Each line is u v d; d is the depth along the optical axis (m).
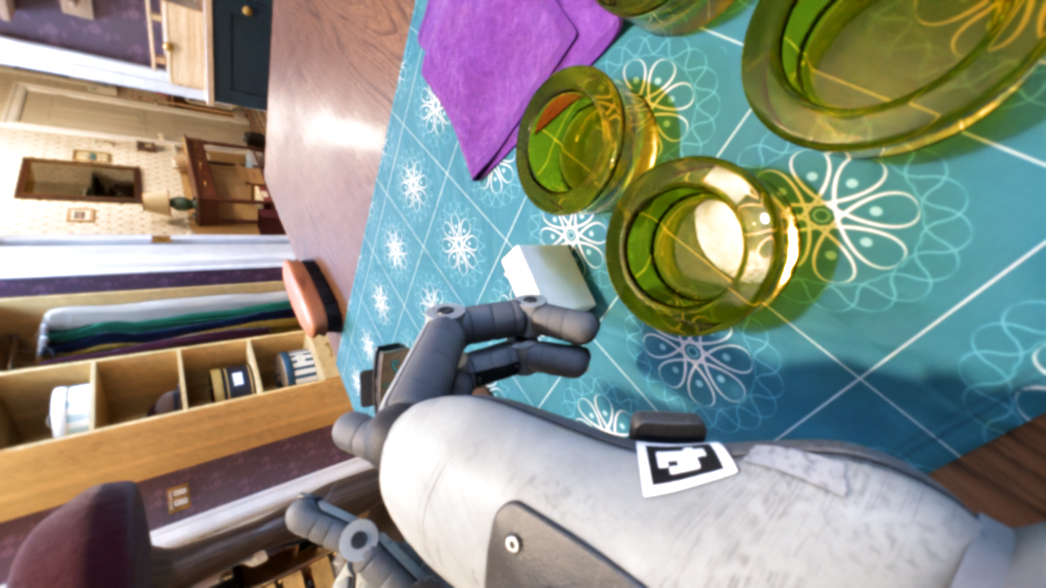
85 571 0.174
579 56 0.236
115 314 2.426
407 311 0.441
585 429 0.079
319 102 0.606
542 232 0.274
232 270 2.761
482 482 0.073
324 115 0.594
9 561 1.815
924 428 0.141
